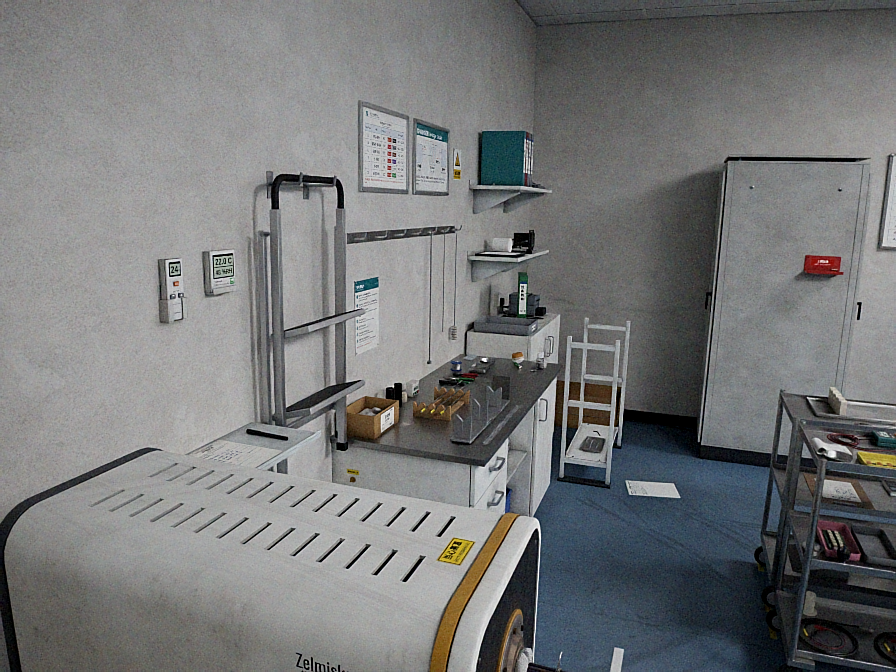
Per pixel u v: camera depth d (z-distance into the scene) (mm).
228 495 930
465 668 632
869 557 2147
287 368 2130
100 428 1438
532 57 4857
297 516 873
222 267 1742
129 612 775
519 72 4541
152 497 916
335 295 2296
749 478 4093
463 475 2283
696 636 2553
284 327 2093
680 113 4684
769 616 2574
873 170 4330
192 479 980
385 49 2589
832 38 4274
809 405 2806
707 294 4258
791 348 4097
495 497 2566
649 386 5105
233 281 1791
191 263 1669
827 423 2532
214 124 1702
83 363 1381
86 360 1388
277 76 1939
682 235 4827
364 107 2456
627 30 4704
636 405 5165
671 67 4649
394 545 804
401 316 2968
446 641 648
